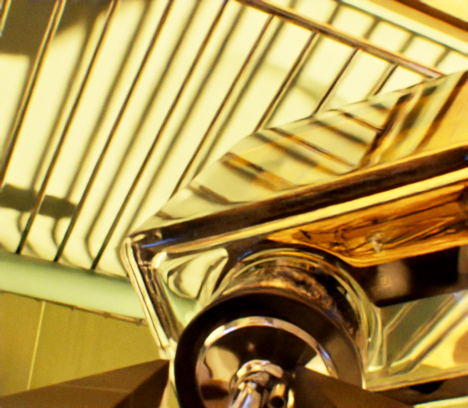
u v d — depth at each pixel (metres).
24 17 0.258
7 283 0.278
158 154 0.302
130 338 0.391
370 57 0.273
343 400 0.090
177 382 0.121
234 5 0.257
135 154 0.301
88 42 0.265
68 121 0.245
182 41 0.266
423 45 0.270
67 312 0.386
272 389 0.112
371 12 0.239
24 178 0.308
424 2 0.261
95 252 0.338
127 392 0.088
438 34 0.245
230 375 0.116
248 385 0.112
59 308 0.385
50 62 0.270
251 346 0.114
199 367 0.118
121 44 0.266
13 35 0.262
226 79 0.278
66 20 0.259
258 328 0.113
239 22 0.261
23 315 0.363
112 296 0.287
